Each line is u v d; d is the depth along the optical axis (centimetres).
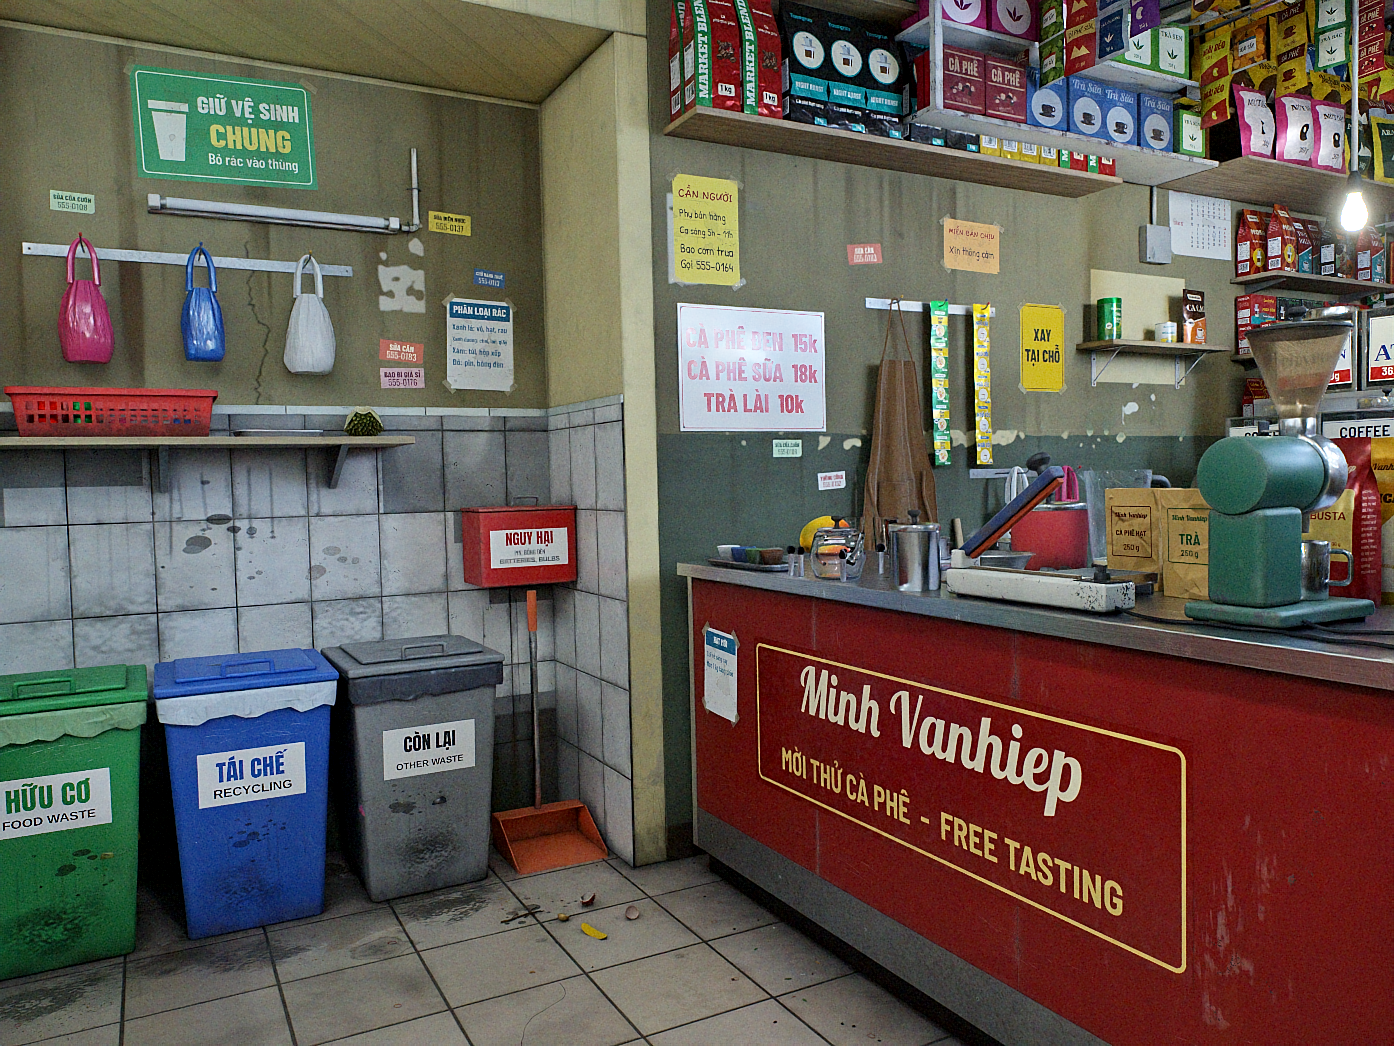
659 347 287.0
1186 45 345.5
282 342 296.4
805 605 230.9
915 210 328.5
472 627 324.5
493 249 324.9
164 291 281.8
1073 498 365.6
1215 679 142.3
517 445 329.8
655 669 289.2
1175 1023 150.2
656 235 285.6
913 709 199.3
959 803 188.9
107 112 274.3
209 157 285.8
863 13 302.3
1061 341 360.5
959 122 304.1
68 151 270.3
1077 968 166.0
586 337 303.9
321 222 297.7
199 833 246.2
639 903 264.0
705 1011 210.0
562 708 332.8
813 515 312.9
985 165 320.6
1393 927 123.0
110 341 265.2
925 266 331.1
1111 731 158.2
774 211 303.5
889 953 208.7
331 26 271.6
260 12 262.7
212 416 287.7
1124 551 195.6
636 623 286.0
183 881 246.2
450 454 319.7
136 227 278.2
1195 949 146.8
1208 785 143.9
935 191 332.2
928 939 198.2
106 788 235.9
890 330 325.1
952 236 335.7
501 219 325.9
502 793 330.5
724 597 263.5
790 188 306.0
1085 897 163.9
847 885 221.0
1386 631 136.0
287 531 297.9
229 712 245.9
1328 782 129.1
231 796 248.7
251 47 283.5
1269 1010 137.3
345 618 306.2
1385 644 126.8
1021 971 176.9
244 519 292.4
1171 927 150.1
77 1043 203.1
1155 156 341.7
